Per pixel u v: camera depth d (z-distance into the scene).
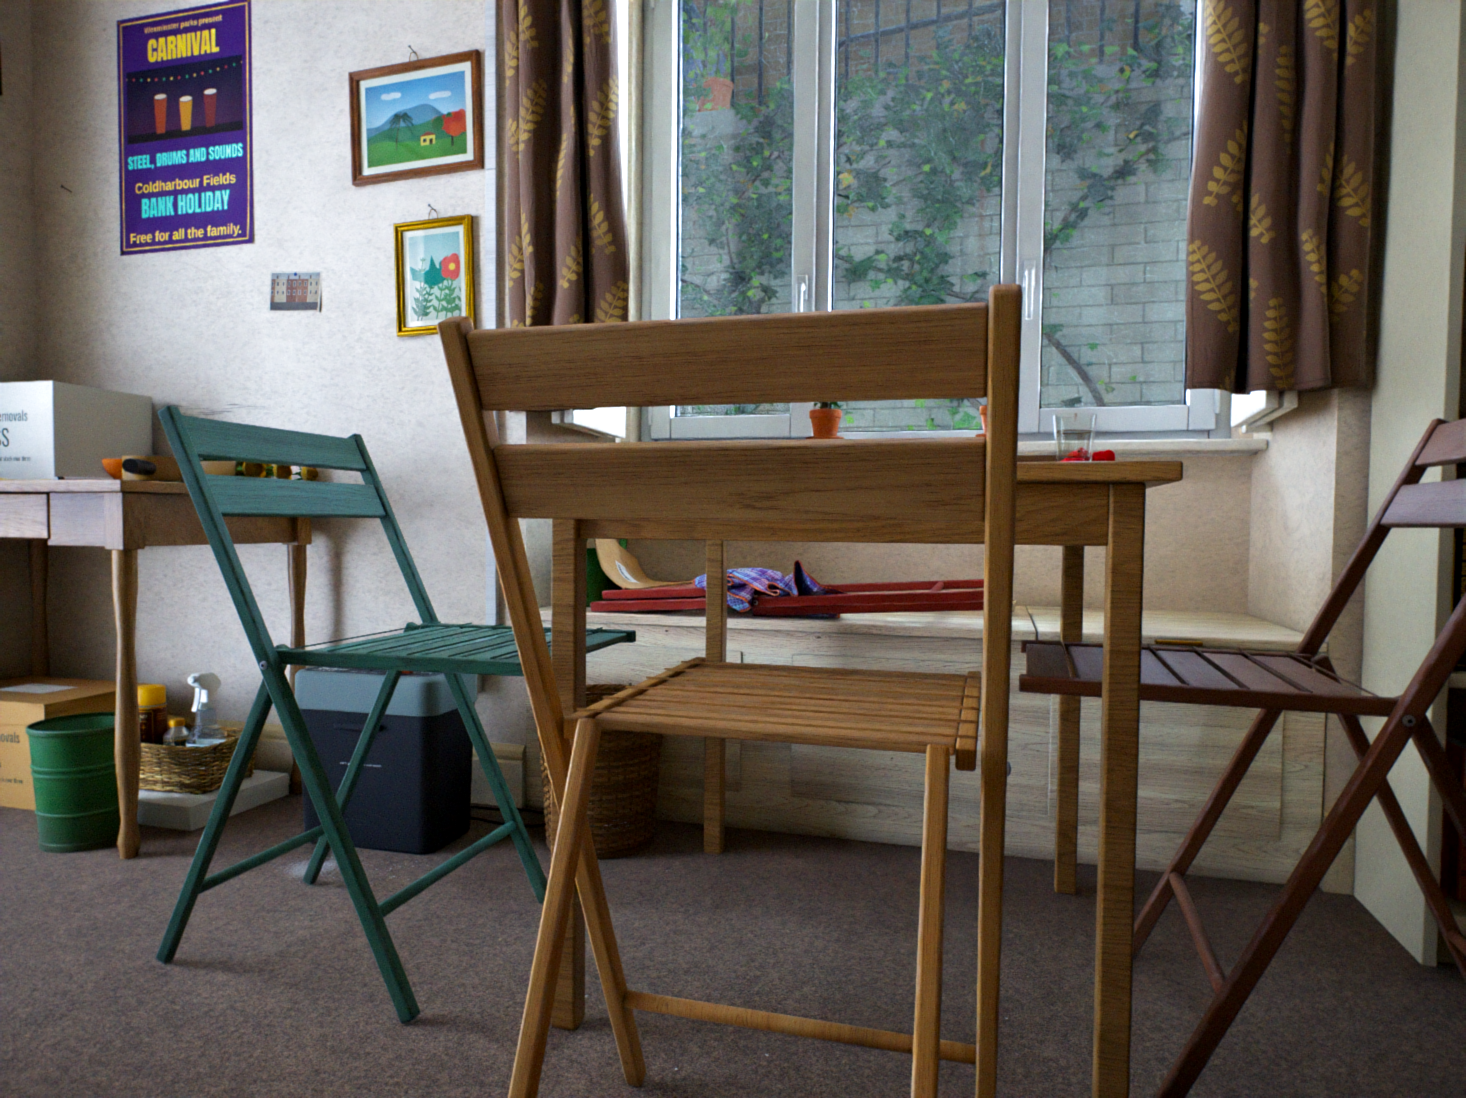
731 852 1.823
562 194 1.926
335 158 2.189
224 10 2.261
